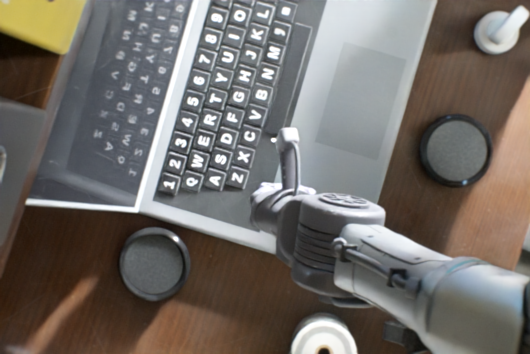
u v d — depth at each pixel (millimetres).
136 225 990
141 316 991
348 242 663
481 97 979
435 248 983
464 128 961
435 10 979
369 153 967
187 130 969
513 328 533
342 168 968
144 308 991
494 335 540
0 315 995
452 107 980
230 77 967
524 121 979
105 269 991
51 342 994
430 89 980
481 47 972
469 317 550
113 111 871
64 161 819
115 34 838
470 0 978
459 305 555
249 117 968
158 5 894
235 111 968
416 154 982
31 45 487
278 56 966
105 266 991
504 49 959
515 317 534
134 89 896
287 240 748
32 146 480
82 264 992
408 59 964
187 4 946
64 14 456
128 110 896
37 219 992
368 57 965
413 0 963
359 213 685
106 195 902
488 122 980
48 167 799
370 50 965
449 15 978
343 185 968
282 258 801
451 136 961
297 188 777
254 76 968
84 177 856
